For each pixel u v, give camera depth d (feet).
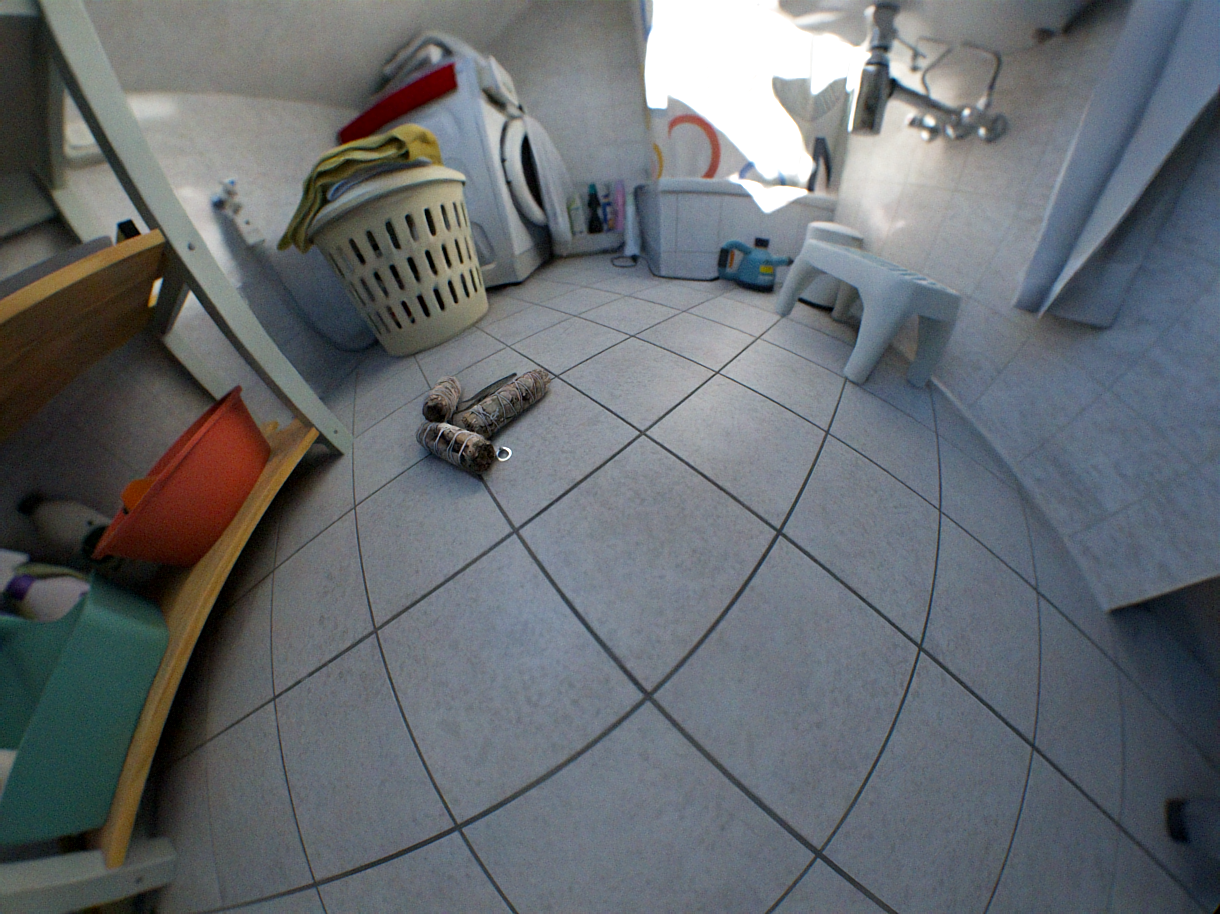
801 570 0.634
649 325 1.813
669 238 2.350
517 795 0.357
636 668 0.561
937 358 0.853
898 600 0.464
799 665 0.464
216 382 1.031
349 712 0.469
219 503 0.657
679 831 0.260
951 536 0.498
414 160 1.140
